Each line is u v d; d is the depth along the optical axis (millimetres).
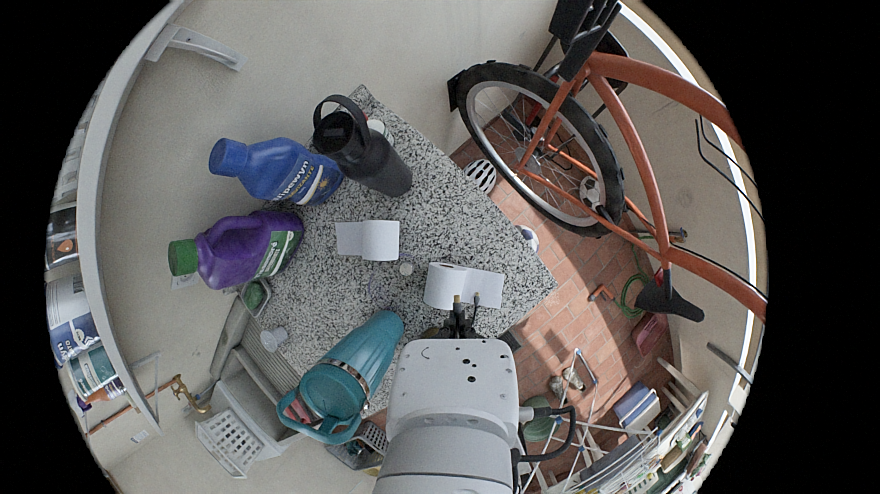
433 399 128
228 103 180
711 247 281
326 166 355
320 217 453
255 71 168
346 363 249
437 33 285
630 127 169
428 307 435
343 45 221
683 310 234
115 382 112
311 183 353
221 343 697
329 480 1372
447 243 404
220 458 856
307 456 1438
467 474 67
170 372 474
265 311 547
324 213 449
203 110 154
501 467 73
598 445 1214
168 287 310
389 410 129
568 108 260
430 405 123
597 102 536
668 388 944
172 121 122
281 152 250
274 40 141
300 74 228
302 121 324
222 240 304
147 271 229
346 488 1401
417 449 85
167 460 468
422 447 85
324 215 450
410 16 214
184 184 215
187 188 226
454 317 252
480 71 361
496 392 126
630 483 496
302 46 180
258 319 562
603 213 379
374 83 352
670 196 464
